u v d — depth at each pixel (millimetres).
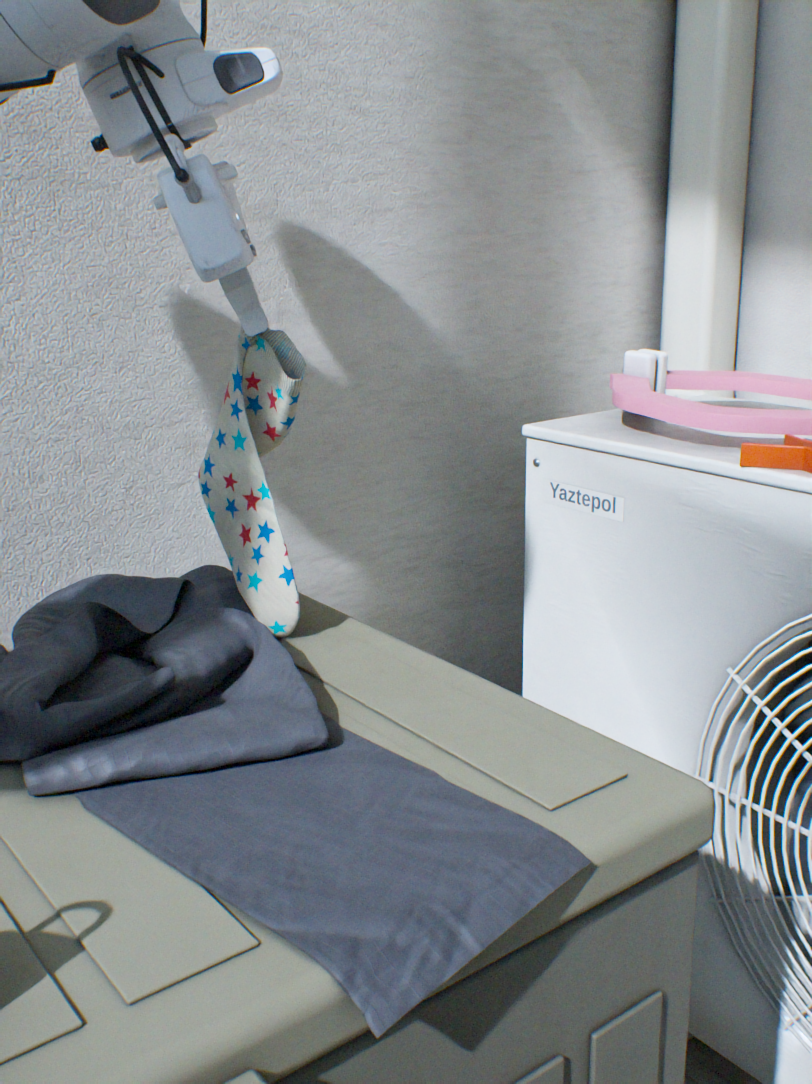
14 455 886
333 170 1012
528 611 1121
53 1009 437
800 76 1183
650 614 988
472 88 1089
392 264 1074
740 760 989
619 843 562
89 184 877
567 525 1053
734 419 920
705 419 931
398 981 466
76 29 629
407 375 1115
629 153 1242
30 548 910
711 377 1112
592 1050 593
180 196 676
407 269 1087
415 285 1097
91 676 710
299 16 958
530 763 629
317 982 457
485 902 507
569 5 1143
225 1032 431
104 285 902
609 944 586
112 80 706
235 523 827
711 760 955
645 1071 628
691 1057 1168
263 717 654
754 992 969
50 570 925
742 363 1307
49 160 854
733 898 960
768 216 1244
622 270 1276
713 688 945
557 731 673
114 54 699
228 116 937
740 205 1250
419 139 1063
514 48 1111
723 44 1180
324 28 975
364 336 1072
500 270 1161
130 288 916
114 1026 431
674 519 946
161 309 937
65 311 887
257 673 723
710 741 958
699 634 946
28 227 855
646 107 1244
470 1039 531
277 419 806
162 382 952
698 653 951
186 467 983
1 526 892
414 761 634
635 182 1258
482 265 1145
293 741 629
